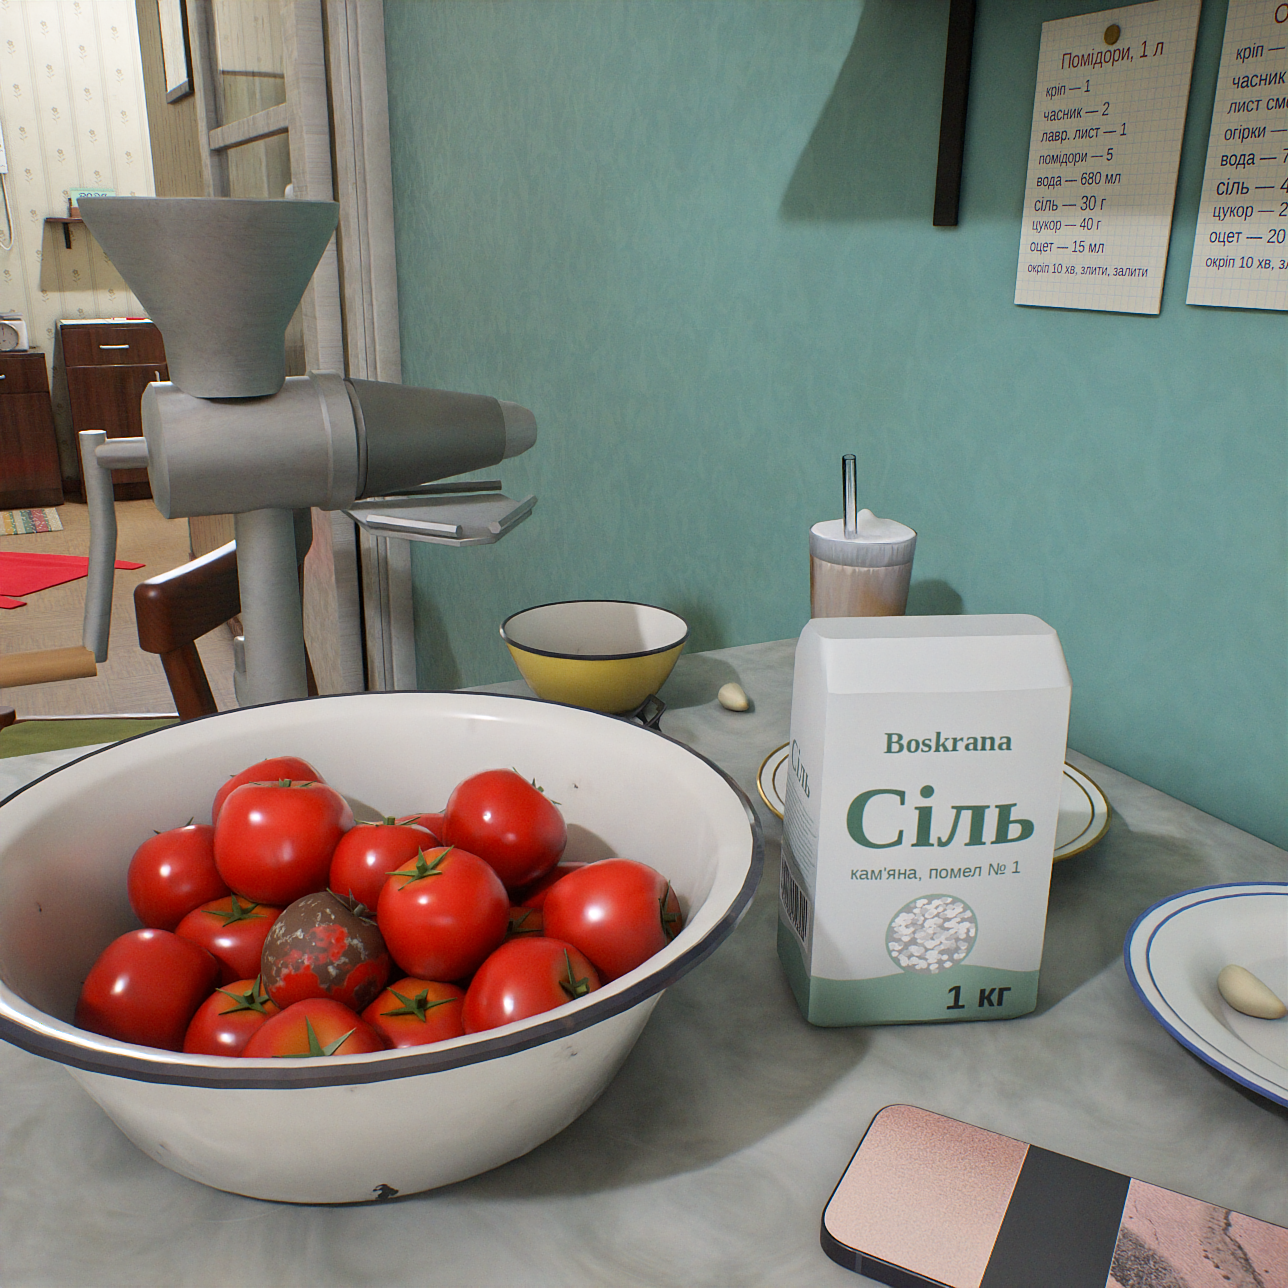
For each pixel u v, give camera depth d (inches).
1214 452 25.14
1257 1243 14.70
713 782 19.62
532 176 53.50
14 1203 15.58
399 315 73.30
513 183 55.46
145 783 20.59
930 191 31.54
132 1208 15.50
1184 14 24.32
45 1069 18.03
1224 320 24.56
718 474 42.77
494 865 18.83
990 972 18.85
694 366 43.27
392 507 29.49
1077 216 27.28
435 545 72.93
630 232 46.20
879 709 17.40
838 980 18.66
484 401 28.92
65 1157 16.34
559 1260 14.76
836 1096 17.58
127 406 212.20
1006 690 17.46
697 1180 16.01
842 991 18.73
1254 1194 15.89
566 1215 15.43
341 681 83.39
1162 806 26.56
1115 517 27.61
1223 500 25.10
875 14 32.54
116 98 210.56
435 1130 14.63
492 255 58.85
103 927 19.11
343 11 68.07
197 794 21.22
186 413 25.51
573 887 17.25
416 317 70.46
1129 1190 15.48
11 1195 15.71
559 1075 15.20
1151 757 27.59
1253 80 23.22
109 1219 15.33
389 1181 15.17
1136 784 27.61
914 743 17.52
